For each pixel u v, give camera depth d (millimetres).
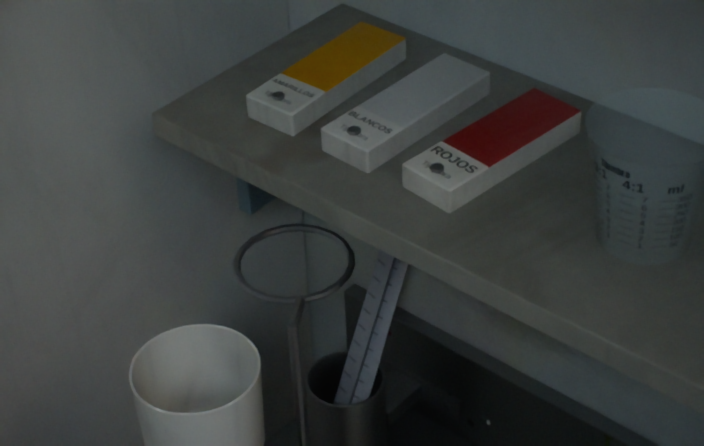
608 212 919
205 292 1380
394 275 1322
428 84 1090
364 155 1023
